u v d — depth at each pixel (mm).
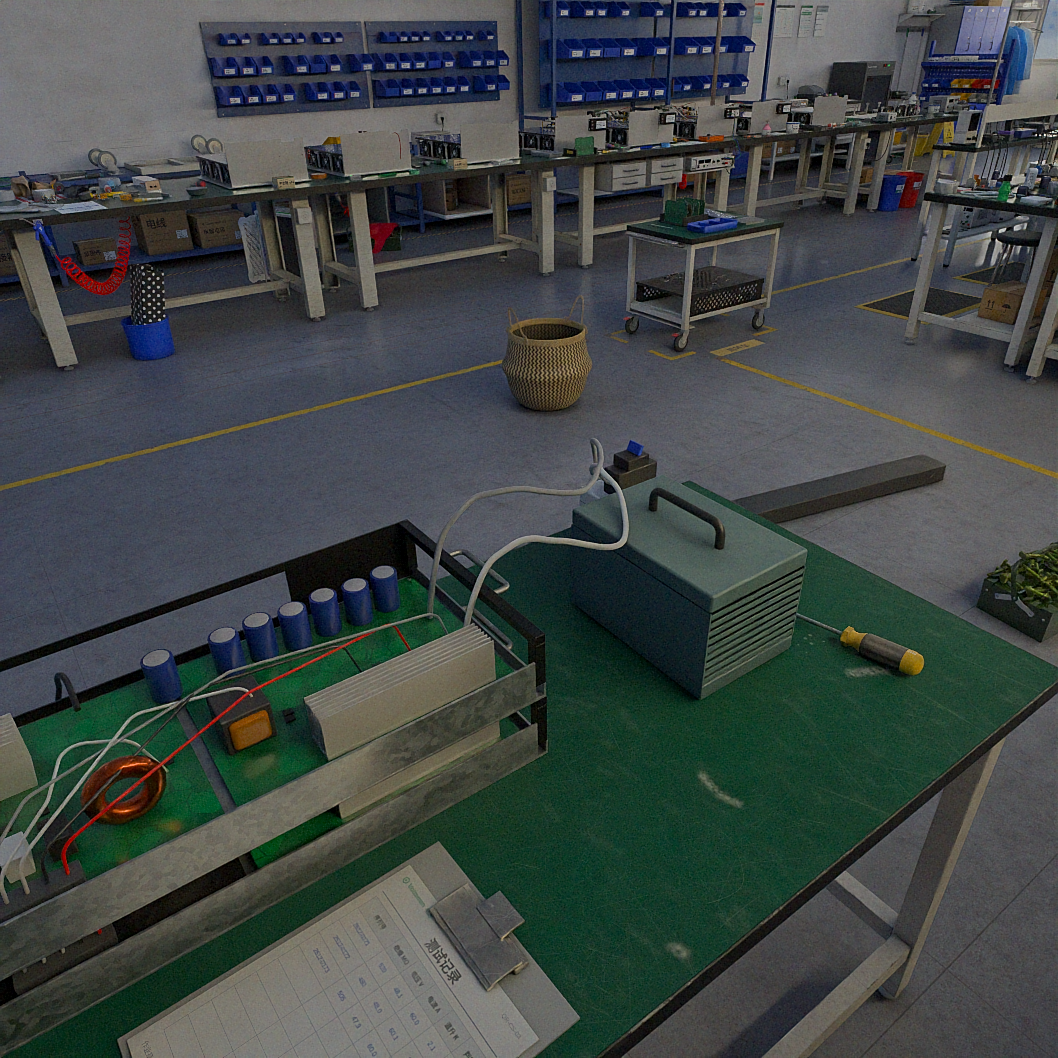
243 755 807
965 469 3156
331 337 4760
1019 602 2257
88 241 5987
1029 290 3864
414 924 749
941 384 3932
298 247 4803
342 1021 676
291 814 736
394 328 4890
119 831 730
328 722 776
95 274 6244
